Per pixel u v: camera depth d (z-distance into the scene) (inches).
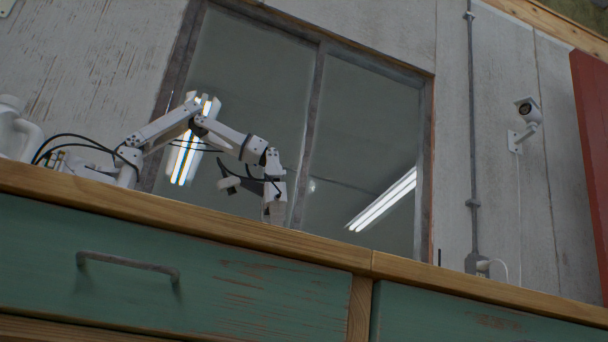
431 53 79.14
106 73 54.07
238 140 35.45
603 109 81.48
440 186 69.39
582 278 75.11
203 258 27.31
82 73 52.89
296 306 28.63
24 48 51.19
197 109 35.26
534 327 35.90
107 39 55.60
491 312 34.69
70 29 54.13
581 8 110.55
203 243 27.62
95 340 24.31
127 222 26.27
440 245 65.50
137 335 25.20
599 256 69.00
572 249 76.54
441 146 72.39
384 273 31.58
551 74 91.88
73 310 23.69
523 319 35.73
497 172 75.56
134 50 56.56
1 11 51.36
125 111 53.42
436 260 64.29
